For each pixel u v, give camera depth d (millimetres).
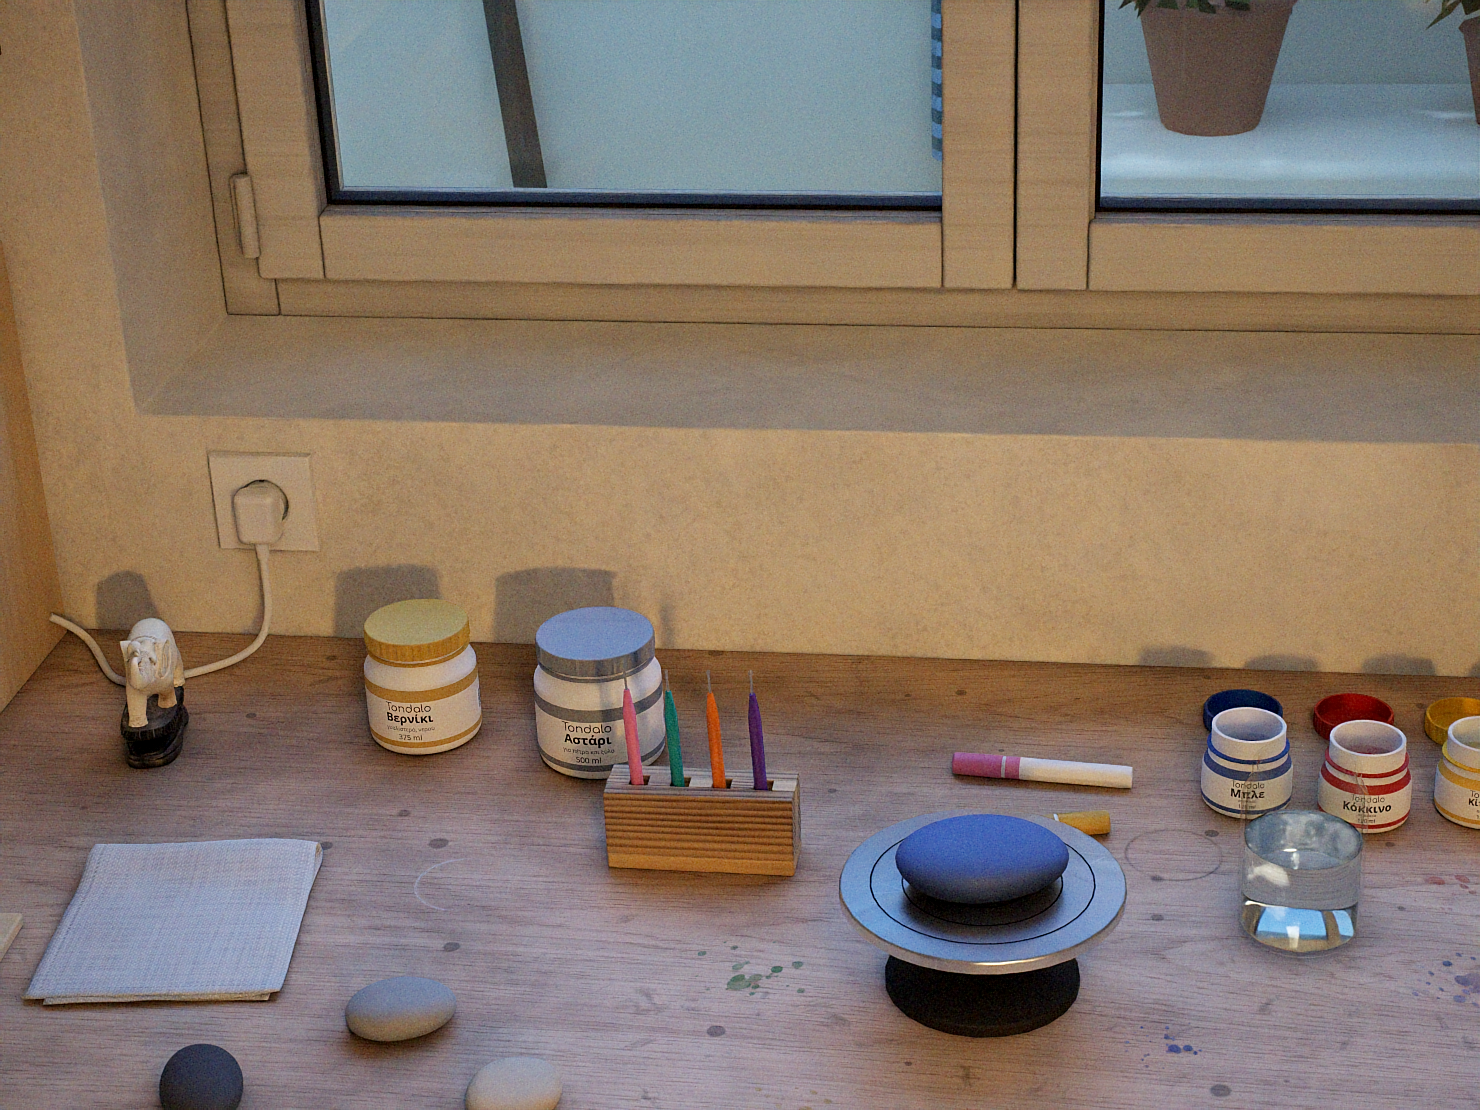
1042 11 2084
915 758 1965
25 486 2115
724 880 1825
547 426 2075
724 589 2113
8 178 2051
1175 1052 1631
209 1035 1686
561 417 2085
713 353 2197
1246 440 1994
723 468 2067
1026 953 1602
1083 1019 1665
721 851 1825
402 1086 1630
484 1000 1709
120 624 2211
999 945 1611
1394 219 2132
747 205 2220
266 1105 1619
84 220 2057
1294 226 2130
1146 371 2124
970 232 2170
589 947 1758
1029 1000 1665
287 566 2163
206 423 2117
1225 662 2075
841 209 2210
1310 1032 1644
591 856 1860
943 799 1910
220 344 2260
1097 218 2167
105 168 2051
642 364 2181
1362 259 2132
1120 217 2164
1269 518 2018
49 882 1858
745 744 1993
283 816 1925
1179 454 2006
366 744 2016
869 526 2070
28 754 2023
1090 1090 1600
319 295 2301
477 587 2145
